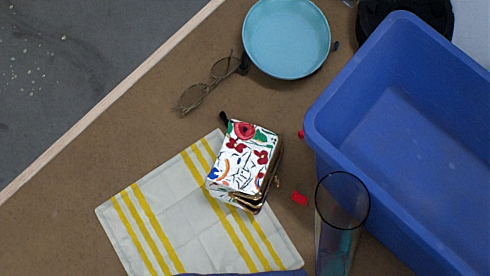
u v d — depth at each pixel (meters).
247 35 1.665
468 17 1.684
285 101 1.614
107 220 1.516
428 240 1.350
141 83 1.642
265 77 1.639
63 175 1.560
